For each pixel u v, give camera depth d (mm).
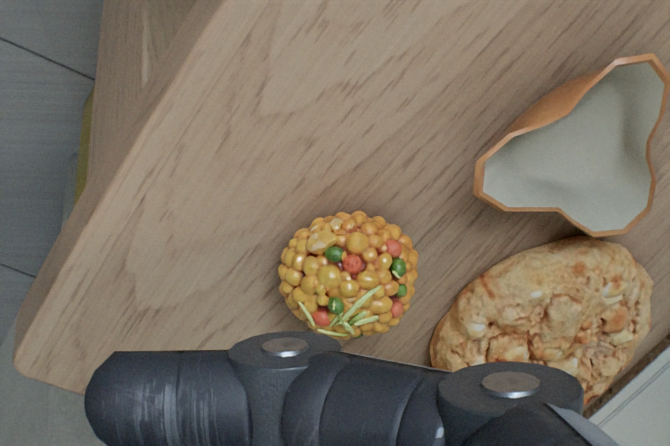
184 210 277
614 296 313
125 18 459
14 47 999
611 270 310
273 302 309
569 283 308
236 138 264
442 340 324
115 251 282
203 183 272
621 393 376
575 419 91
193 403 115
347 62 255
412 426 102
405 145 277
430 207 295
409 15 248
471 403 97
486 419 94
